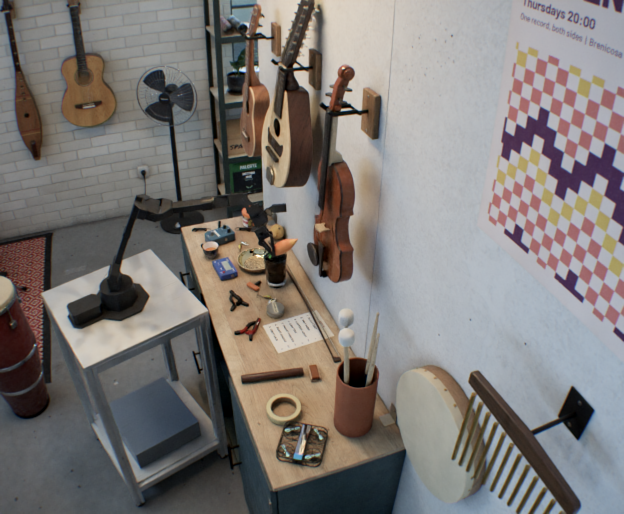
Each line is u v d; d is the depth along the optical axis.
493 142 0.958
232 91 3.714
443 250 1.201
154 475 2.243
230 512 2.259
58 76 3.451
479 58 0.942
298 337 1.931
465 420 0.991
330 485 1.550
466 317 1.161
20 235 3.951
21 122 3.414
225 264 2.221
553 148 0.817
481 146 0.996
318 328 1.960
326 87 1.647
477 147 1.008
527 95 0.846
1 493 2.238
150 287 2.078
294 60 1.595
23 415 2.587
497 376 1.085
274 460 1.522
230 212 4.072
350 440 1.582
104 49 3.474
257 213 1.850
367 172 1.495
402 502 1.707
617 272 0.738
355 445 1.568
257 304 2.070
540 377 0.952
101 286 1.947
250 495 1.999
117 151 3.900
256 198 4.140
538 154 0.853
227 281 2.178
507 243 0.979
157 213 1.774
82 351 1.792
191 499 2.302
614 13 0.641
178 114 3.620
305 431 1.584
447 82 1.053
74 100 3.452
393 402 1.630
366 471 1.578
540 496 0.797
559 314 0.878
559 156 0.809
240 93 3.706
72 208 4.002
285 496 1.499
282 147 1.707
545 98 0.809
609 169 0.717
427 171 1.199
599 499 0.833
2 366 2.321
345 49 1.464
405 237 1.360
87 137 3.758
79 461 2.424
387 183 1.395
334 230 1.477
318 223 1.593
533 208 0.892
